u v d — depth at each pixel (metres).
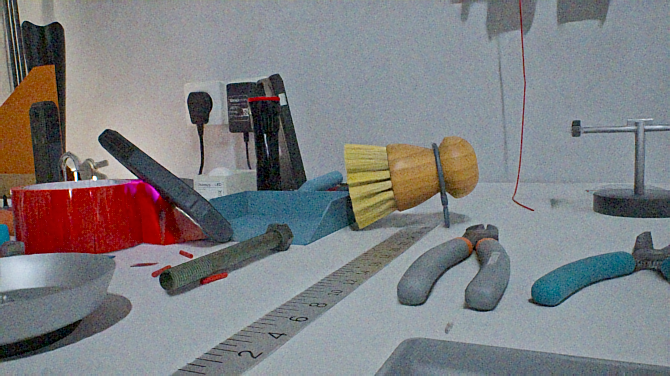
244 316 0.256
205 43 0.925
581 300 0.258
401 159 0.431
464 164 0.424
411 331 0.229
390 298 0.273
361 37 0.813
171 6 0.944
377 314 0.251
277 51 0.872
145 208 0.433
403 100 0.799
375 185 0.429
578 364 0.164
